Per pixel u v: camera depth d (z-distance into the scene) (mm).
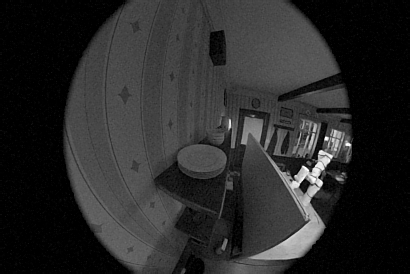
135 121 123
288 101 1664
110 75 58
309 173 476
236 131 2496
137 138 132
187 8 133
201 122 479
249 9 204
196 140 442
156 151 187
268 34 338
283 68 666
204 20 260
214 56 432
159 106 180
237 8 220
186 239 406
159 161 199
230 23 352
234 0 172
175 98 234
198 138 466
